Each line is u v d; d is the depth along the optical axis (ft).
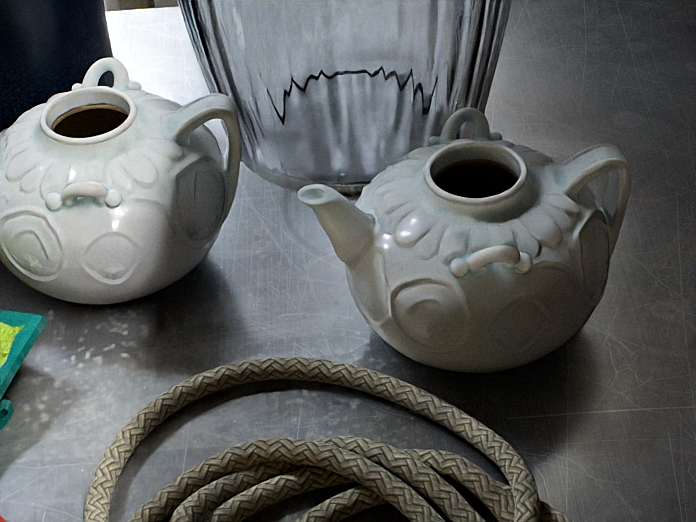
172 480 1.948
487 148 2.026
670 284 2.185
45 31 2.346
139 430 1.980
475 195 2.218
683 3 2.758
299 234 2.312
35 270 2.099
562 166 2.022
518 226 1.935
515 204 1.952
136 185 2.070
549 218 1.949
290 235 2.311
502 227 1.932
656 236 2.268
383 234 1.972
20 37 2.338
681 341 2.096
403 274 1.938
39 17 2.327
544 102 2.544
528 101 2.548
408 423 2.004
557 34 2.700
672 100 2.530
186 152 2.128
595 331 2.119
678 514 1.866
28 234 2.071
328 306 2.185
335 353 2.111
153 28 2.781
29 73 2.382
